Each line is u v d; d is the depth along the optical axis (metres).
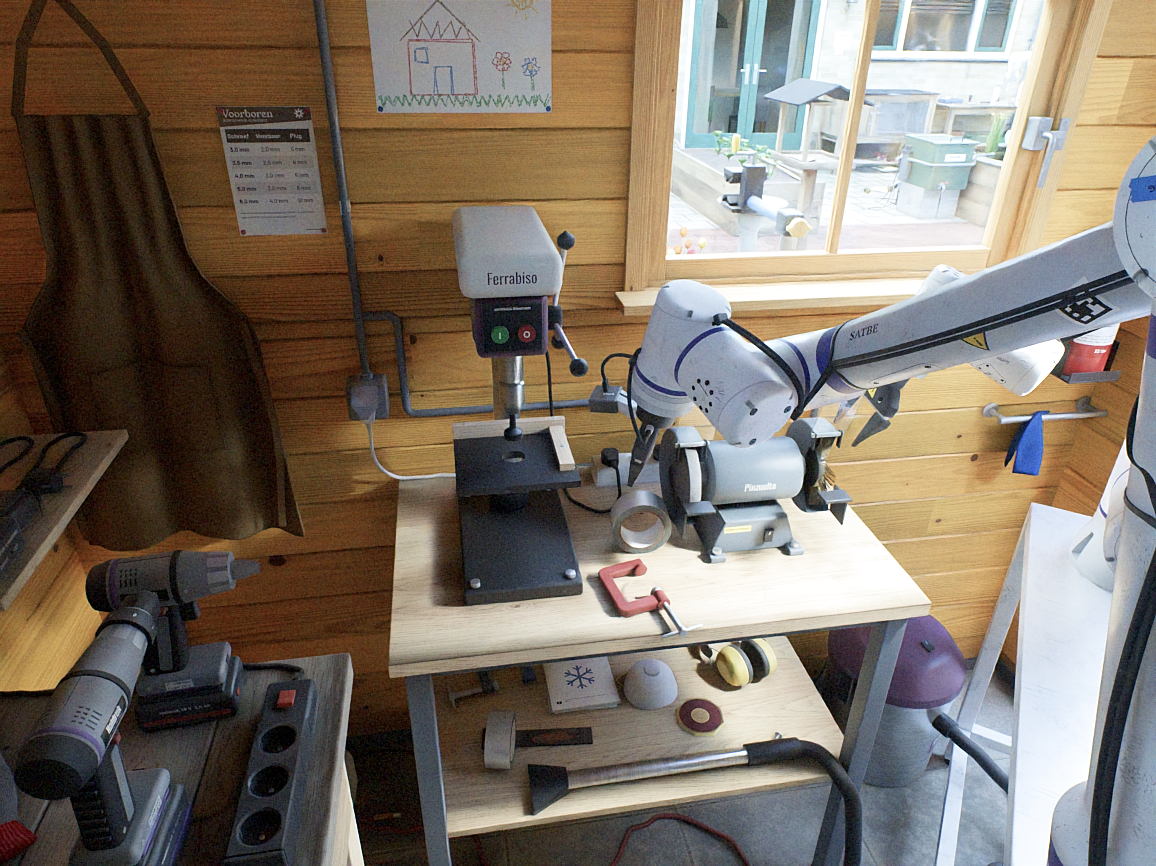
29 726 0.954
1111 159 1.583
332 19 1.232
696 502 1.333
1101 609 1.334
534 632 1.228
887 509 1.923
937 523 1.975
